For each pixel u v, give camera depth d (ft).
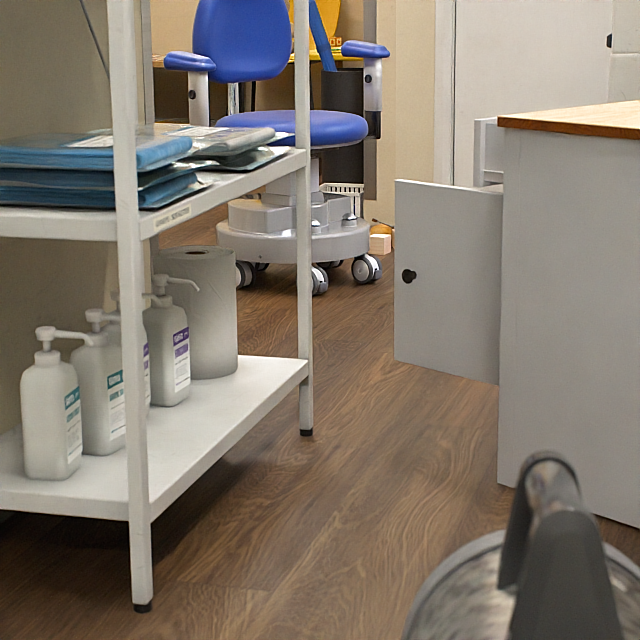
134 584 6.101
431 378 9.551
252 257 11.949
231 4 12.257
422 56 14.632
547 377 7.232
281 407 8.955
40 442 6.318
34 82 7.231
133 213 5.745
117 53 5.586
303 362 8.212
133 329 5.834
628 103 7.708
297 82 7.930
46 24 7.322
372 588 6.349
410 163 14.913
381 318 11.182
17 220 5.951
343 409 8.903
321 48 15.861
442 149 14.751
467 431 8.463
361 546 6.807
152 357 7.360
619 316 6.842
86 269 7.929
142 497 6.003
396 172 14.974
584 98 14.311
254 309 11.513
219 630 5.964
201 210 6.476
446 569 4.096
